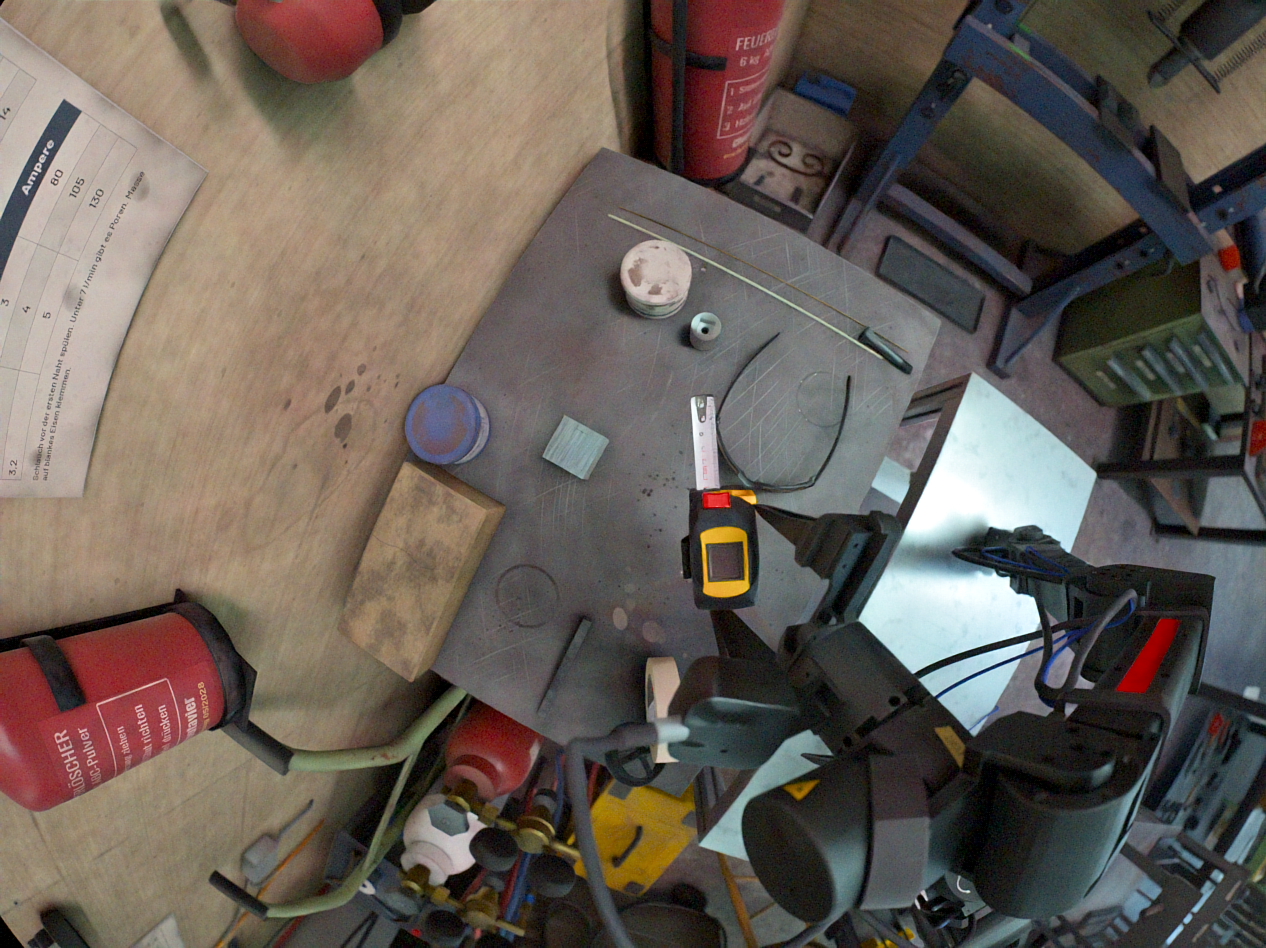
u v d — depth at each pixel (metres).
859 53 1.108
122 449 0.180
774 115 1.364
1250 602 1.348
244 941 0.408
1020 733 0.136
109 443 0.167
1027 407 1.400
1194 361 0.830
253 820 0.452
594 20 0.382
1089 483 0.605
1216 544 1.369
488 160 0.409
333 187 0.261
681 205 0.558
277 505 0.371
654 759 0.444
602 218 0.557
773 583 0.538
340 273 0.320
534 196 0.532
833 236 1.363
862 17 0.961
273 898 0.553
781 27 0.943
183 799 0.281
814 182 1.429
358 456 0.477
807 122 1.321
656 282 0.494
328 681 0.611
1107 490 1.386
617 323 0.551
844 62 1.177
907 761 0.150
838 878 0.114
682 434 0.546
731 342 0.550
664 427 0.546
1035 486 0.605
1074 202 1.104
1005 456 0.608
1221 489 1.381
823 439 0.545
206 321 0.216
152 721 0.158
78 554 0.153
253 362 0.275
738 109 0.535
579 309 0.552
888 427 0.545
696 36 0.402
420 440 0.492
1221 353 0.715
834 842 0.123
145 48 0.070
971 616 0.598
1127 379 1.111
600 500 0.543
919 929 0.339
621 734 0.166
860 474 0.543
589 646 0.536
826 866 0.117
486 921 0.482
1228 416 1.076
